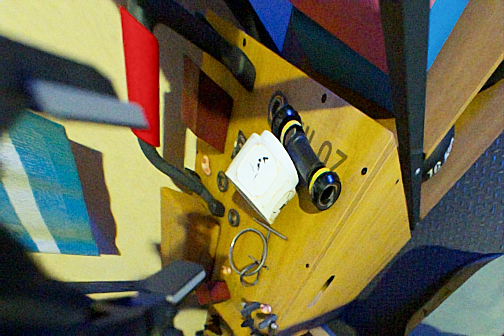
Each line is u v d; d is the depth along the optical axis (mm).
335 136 202
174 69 291
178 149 363
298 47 310
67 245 315
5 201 241
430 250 641
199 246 368
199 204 368
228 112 270
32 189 249
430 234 627
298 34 253
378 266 650
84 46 234
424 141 255
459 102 226
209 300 397
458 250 597
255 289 369
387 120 271
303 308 409
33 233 283
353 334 929
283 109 190
